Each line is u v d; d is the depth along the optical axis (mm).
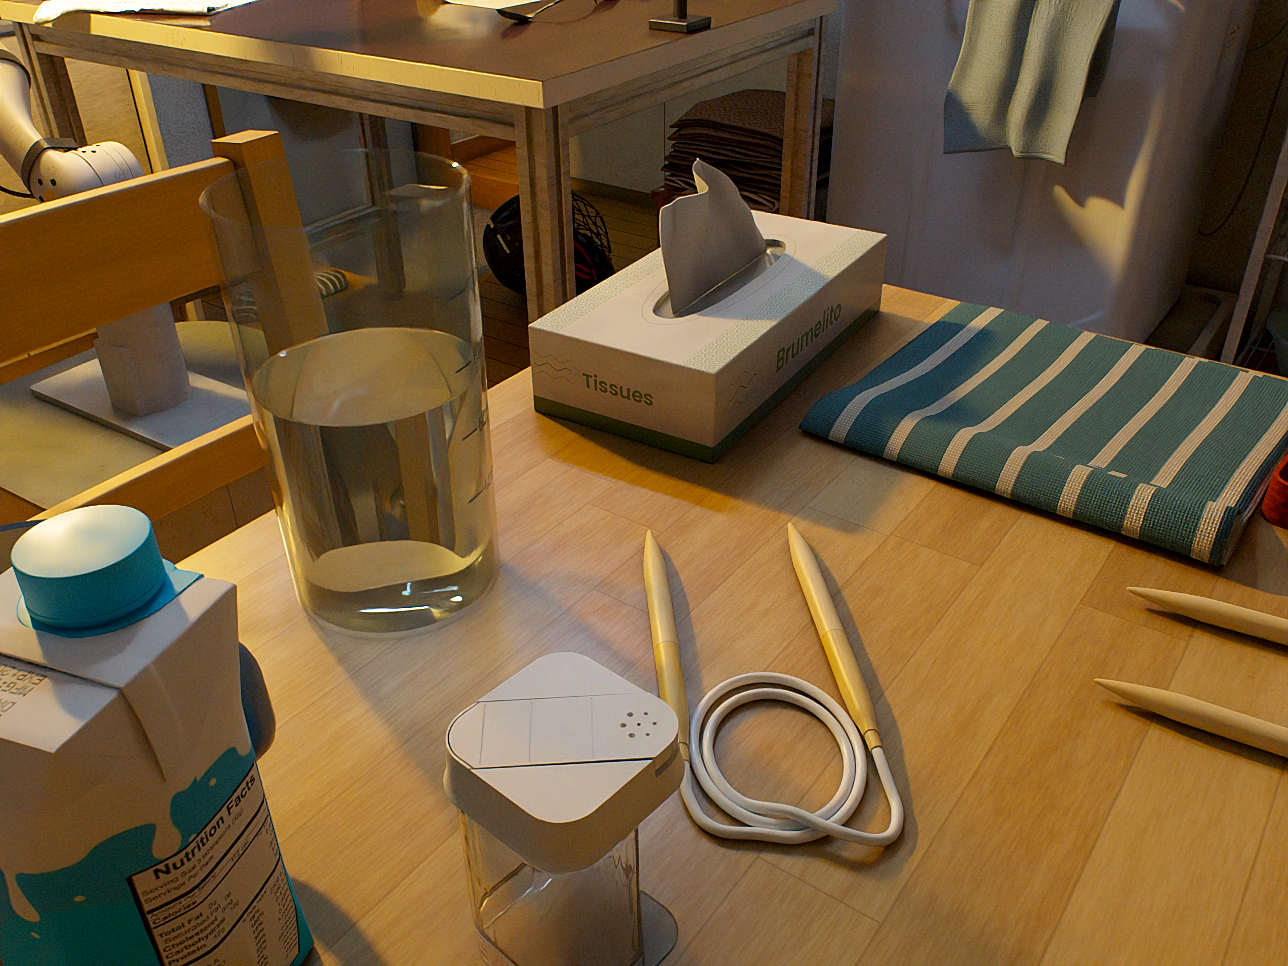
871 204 2032
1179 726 408
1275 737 390
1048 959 328
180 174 703
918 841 365
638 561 498
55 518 261
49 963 257
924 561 496
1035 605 468
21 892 244
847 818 370
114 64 1630
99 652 242
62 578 242
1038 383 632
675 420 567
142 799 242
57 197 1283
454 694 426
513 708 297
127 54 1618
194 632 252
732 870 356
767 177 2113
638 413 578
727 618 463
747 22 1505
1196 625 456
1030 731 406
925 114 1895
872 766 393
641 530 519
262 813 285
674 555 502
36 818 230
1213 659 439
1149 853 360
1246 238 2238
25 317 646
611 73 1289
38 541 253
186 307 2269
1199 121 1856
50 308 657
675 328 585
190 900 263
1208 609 451
